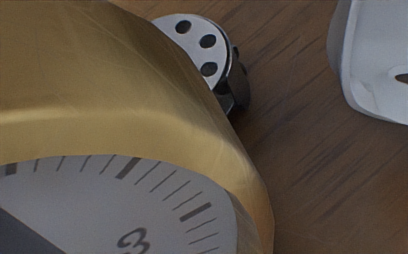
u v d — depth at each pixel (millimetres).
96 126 150
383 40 229
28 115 146
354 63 229
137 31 171
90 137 150
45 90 149
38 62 153
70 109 149
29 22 159
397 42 228
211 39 264
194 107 166
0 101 147
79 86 153
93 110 150
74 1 167
